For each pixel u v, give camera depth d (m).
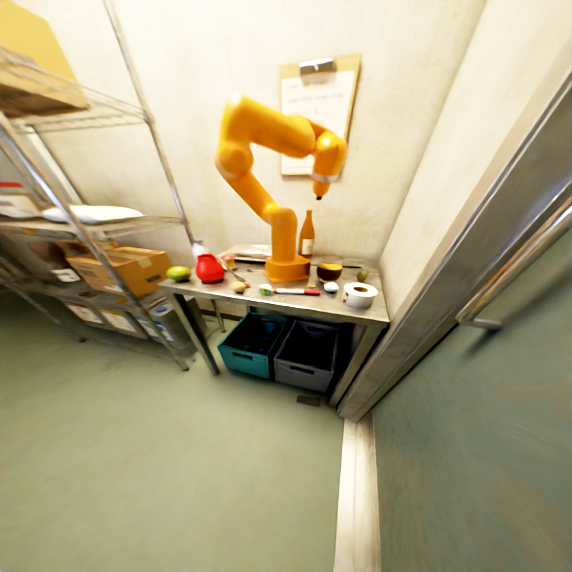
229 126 0.371
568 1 0.203
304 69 0.544
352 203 0.757
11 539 0.570
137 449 0.771
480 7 0.427
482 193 0.248
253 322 1.274
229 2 0.515
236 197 0.868
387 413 0.574
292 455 0.761
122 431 0.828
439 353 0.401
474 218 0.262
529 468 0.200
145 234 1.180
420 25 0.462
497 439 0.240
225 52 0.578
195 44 0.584
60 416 0.879
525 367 0.230
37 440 0.794
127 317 1.036
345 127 0.609
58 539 0.571
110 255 0.828
